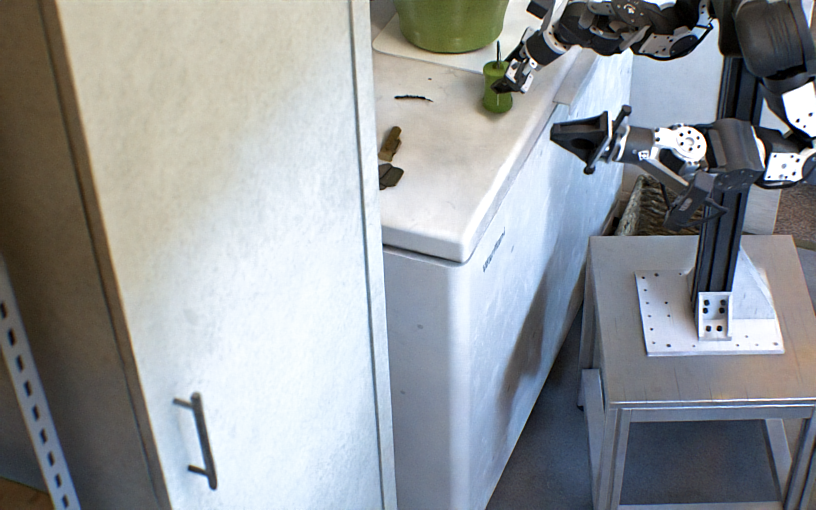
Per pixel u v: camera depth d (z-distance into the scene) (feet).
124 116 4.130
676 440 9.448
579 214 9.437
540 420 9.619
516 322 8.386
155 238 4.506
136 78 4.142
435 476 8.166
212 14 4.501
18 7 3.668
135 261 4.373
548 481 9.196
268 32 4.936
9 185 4.183
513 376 8.674
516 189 7.600
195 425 5.142
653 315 8.131
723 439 9.443
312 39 5.320
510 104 7.662
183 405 4.855
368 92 5.972
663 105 10.437
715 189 7.424
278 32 5.015
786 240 8.682
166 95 4.345
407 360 7.579
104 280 4.315
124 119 4.135
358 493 7.279
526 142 7.513
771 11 6.192
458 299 7.150
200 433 4.919
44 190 4.131
